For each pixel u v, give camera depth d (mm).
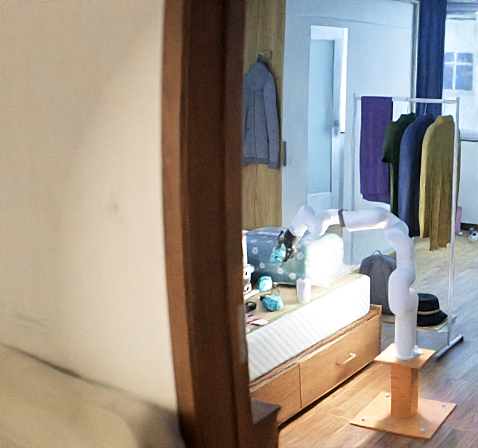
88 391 1530
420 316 4324
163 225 1571
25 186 1775
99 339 1769
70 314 1799
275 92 4495
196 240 1595
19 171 1774
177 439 1532
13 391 1542
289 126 4715
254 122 4584
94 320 1761
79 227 1710
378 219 3313
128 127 1571
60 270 1778
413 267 3355
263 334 3145
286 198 4810
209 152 1592
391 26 5831
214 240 1655
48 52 1638
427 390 3865
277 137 4553
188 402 1666
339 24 5064
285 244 3469
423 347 4462
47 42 1634
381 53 5752
